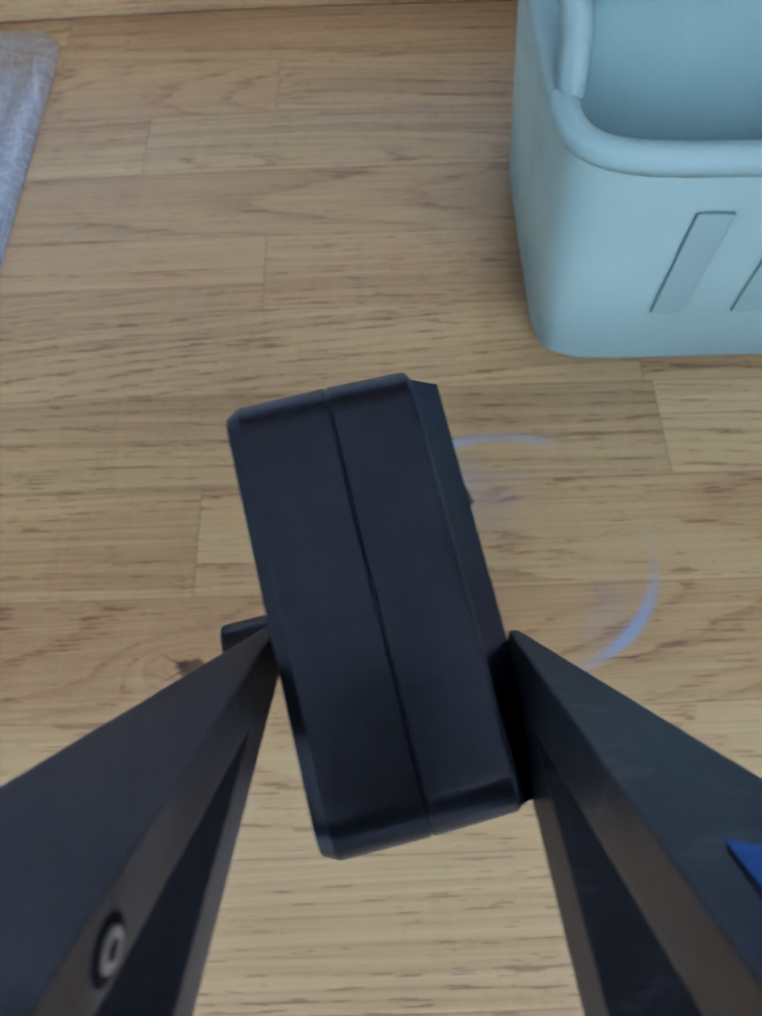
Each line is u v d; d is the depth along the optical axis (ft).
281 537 0.354
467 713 0.338
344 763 0.333
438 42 1.283
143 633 0.839
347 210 1.112
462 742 0.336
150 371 0.992
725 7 0.982
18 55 1.274
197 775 0.276
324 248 1.080
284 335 1.014
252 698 0.354
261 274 1.061
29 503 0.910
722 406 0.958
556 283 0.881
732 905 0.200
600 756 0.276
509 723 0.368
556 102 0.717
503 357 0.994
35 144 1.187
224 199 1.126
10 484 0.922
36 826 0.224
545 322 0.960
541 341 1.001
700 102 1.101
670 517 0.892
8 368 0.997
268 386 0.979
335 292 1.045
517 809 0.340
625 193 0.727
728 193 0.725
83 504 0.909
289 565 0.351
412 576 0.351
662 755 0.276
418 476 0.360
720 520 0.890
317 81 1.242
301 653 0.343
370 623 0.346
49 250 1.087
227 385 0.980
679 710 0.796
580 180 0.730
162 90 1.238
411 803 0.330
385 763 0.333
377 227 1.097
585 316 0.913
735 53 1.037
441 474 0.393
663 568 0.865
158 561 0.876
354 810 0.329
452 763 0.334
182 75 1.254
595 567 0.866
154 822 0.234
